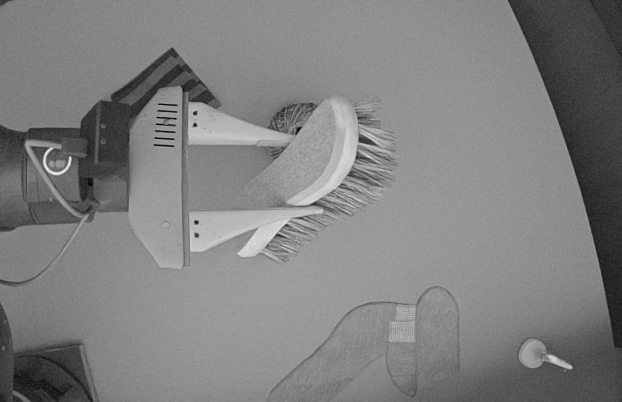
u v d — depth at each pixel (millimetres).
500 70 661
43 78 671
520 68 661
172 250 395
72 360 594
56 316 616
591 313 605
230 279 622
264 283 620
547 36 813
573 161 881
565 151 641
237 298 618
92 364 605
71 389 574
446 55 665
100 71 670
